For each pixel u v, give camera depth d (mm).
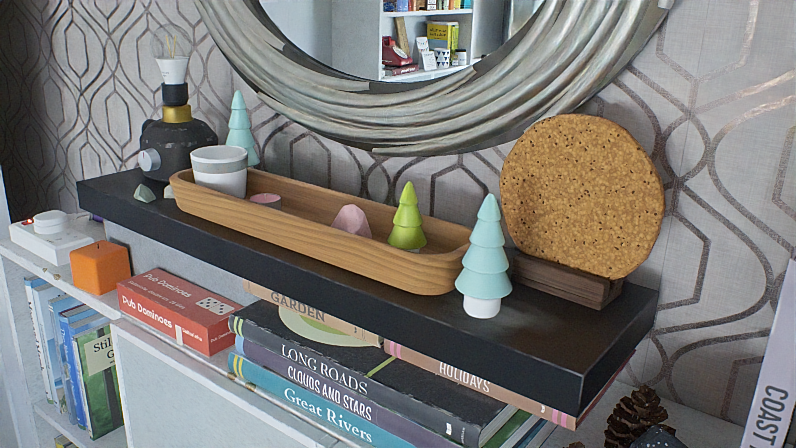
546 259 676
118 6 1207
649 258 723
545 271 658
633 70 681
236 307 830
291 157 1028
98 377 1111
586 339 580
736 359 693
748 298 670
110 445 1123
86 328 1087
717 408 719
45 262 1043
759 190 637
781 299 399
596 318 617
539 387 555
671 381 744
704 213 675
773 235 640
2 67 1567
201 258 811
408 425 614
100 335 1096
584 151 620
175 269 912
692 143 664
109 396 1138
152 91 1209
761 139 625
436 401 603
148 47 1182
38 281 1146
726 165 650
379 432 644
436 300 642
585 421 706
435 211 886
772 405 415
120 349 886
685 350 725
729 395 707
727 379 704
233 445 771
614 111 704
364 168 942
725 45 622
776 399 413
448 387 625
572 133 623
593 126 608
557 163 641
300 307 739
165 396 842
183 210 847
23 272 1154
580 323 607
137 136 1279
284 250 745
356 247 671
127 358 880
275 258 725
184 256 889
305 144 1002
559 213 654
